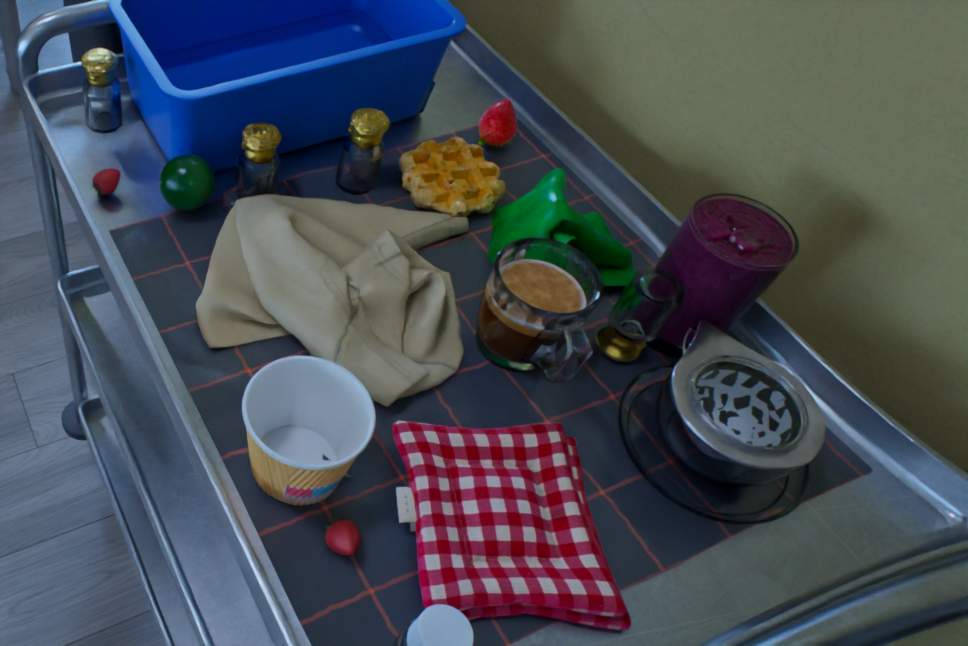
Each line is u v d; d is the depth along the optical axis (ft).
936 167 1.987
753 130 2.351
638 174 2.786
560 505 1.915
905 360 2.164
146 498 3.027
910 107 1.995
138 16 2.748
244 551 1.816
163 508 3.103
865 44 2.036
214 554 2.997
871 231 2.140
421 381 2.160
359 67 2.565
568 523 1.885
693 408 1.918
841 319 2.276
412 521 1.896
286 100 2.552
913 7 1.948
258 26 2.958
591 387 2.202
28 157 7.029
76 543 4.922
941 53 1.929
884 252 2.128
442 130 2.849
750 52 2.290
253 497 1.989
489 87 3.000
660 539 1.935
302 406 2.032
